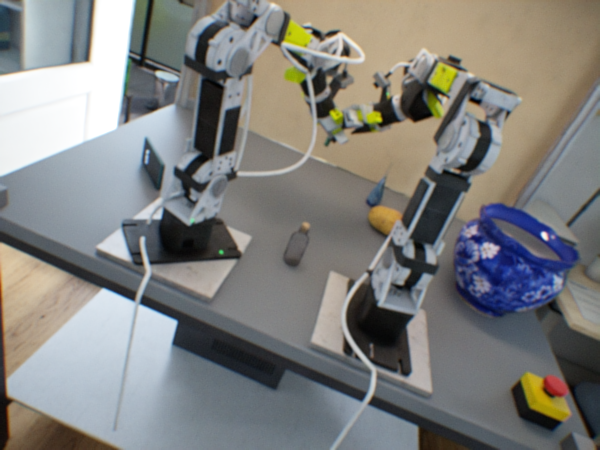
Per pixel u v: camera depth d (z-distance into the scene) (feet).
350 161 4.826
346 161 4.839
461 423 2.315
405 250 2.320
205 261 2.603
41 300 5.386
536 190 4.344
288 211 3.593
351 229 3.706
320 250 3.247
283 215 3.507
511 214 3.442
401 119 2.995
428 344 2.734
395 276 2.331
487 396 2.508
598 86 3.804
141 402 3.933
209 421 4.004
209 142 2.310
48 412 3.574
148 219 2.667
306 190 4.063
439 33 4.037
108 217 2.717
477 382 2.583
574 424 2.554
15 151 5.564
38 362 3.911
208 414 4.060
